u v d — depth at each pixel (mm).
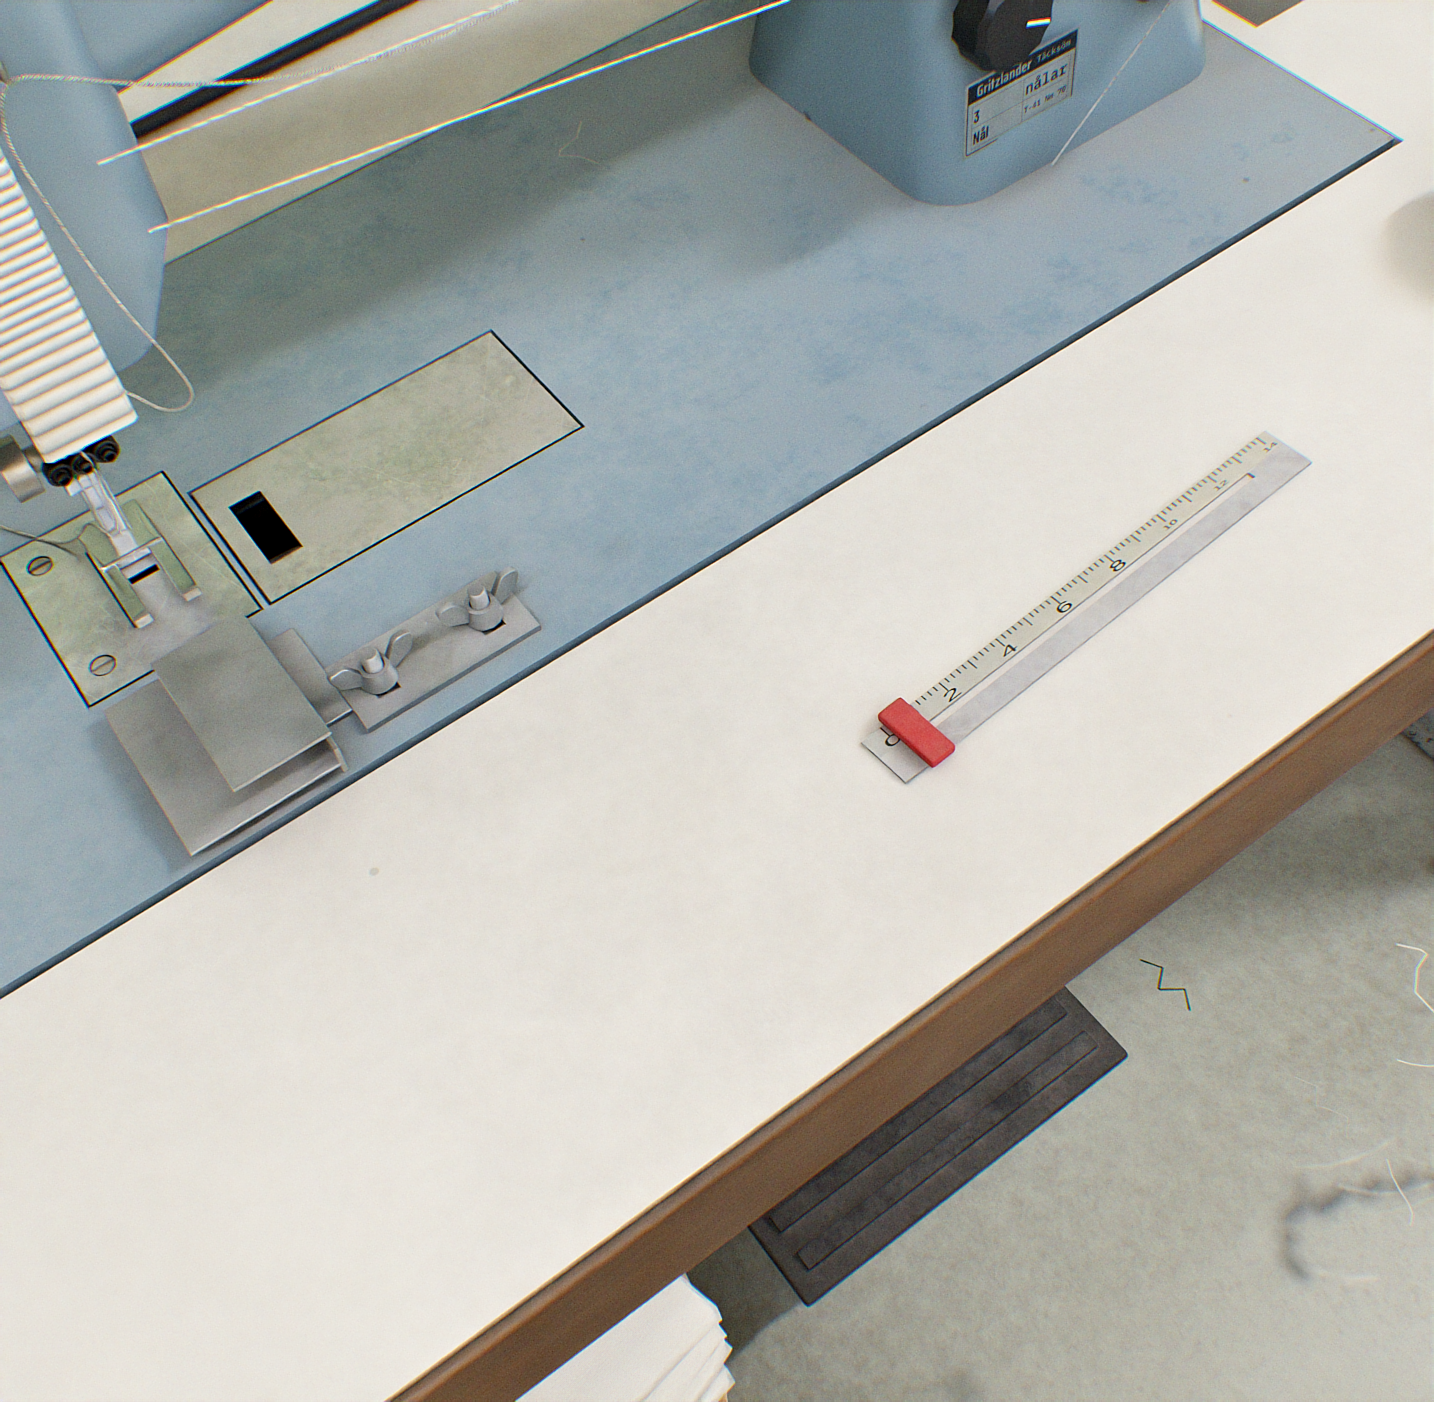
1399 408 470
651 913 398
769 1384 1060
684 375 498
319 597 460
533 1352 361
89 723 441
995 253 518
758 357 500
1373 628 429
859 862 401
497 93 586
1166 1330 1061
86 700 450
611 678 438
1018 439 475
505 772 424
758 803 413
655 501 471
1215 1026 1173
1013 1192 1118
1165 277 506
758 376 496
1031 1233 1101
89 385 331
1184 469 464
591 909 400
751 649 440
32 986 399
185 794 419
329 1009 390
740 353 502
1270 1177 1110
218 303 533
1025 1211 1110
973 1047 409
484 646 443
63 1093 383
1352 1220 1091
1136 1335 1060
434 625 449
